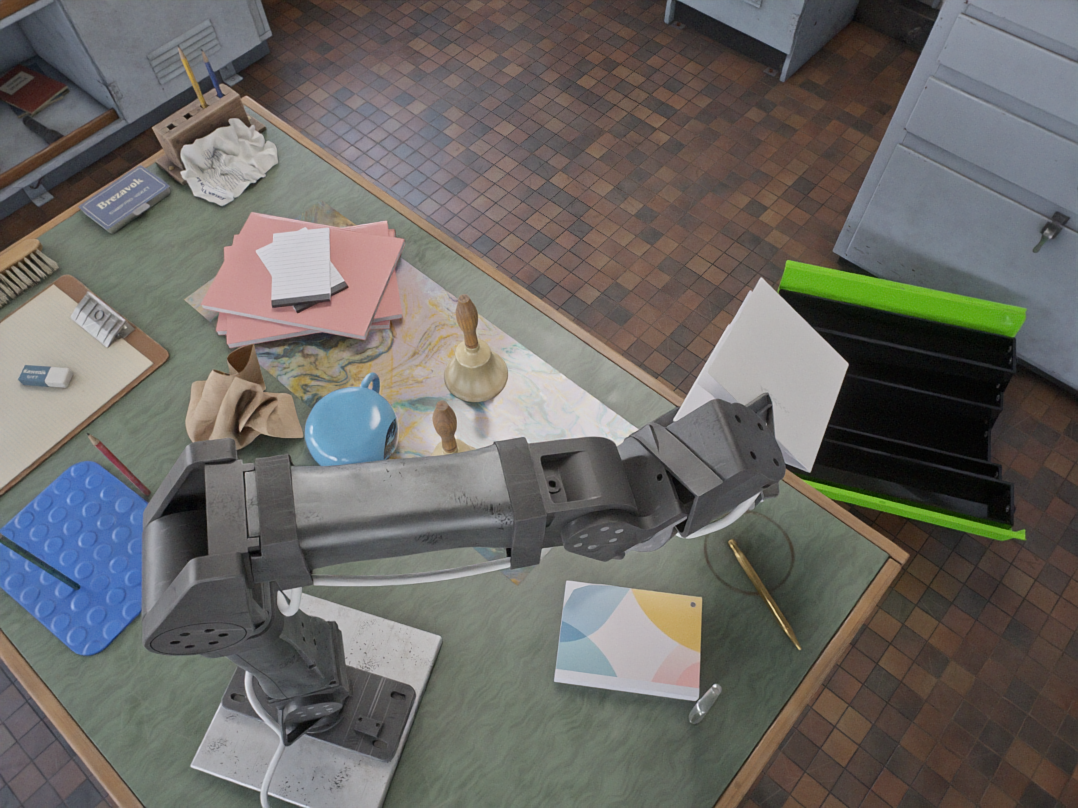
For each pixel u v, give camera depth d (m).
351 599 0.909
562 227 2.327
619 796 0.806
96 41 2.213
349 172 1.241
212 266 1.152
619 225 2.328
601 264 2.257
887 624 1.750
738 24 2.576
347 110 2.585
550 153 2.477
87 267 1.153
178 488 0.480
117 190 1.208
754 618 0.892
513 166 2.452
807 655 0.871
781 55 2.597
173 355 1.076
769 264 2.249
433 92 2.622
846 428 1.806
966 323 1.885
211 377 0.963
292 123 2.558
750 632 0.884
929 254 1.977
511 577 0.918
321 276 1.089
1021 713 1.657
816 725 1.650
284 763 0.811
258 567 0.458
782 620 0.880
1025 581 1.793
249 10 2.507
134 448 1.008
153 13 2.287
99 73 2.288
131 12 2.240
